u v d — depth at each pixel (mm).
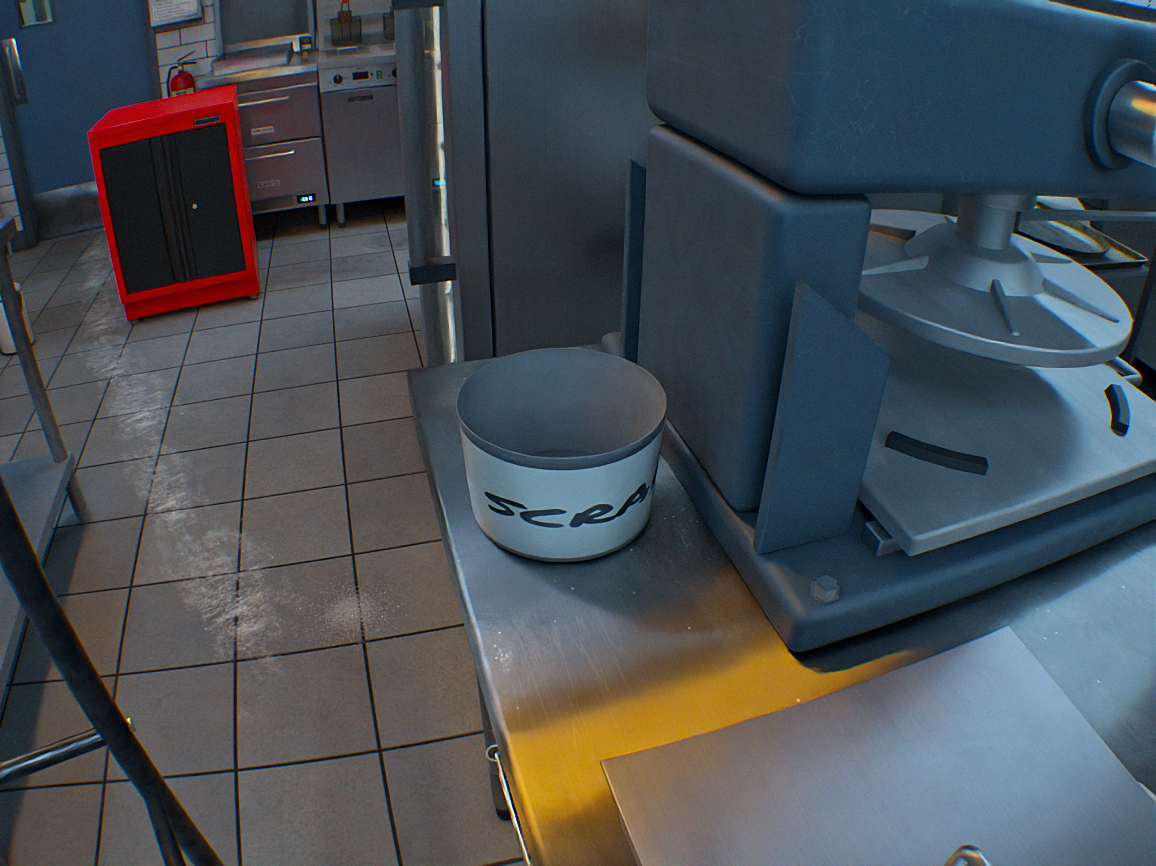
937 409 676
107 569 1845
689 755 366
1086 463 603
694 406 650
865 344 495
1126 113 452
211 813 1294
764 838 324
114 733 564
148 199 2825
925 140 456
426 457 761
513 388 715
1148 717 463
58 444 1849
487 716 1154
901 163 461
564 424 748
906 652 543
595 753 481
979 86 445
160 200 2866
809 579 552
